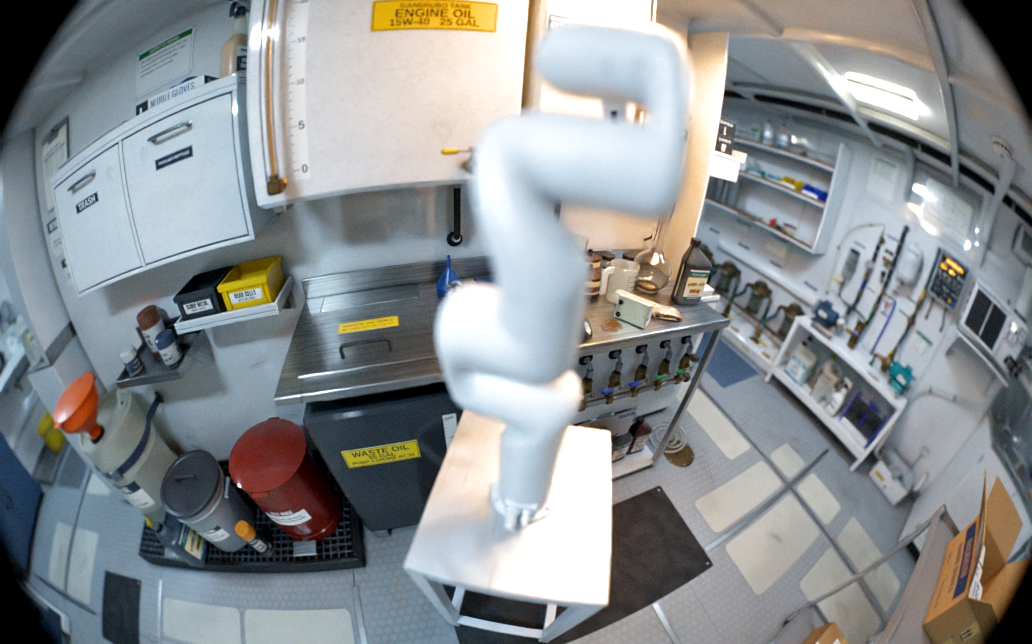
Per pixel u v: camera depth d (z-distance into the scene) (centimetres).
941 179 71.1
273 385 112.1
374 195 90.5
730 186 236.4
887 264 127.7
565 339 31.8
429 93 56.5
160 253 53.2
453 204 100.9
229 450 119.7
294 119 49.1
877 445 133.2
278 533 102.0
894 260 121.2
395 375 73.0
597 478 64.5
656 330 93.3
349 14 40.0
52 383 40.2
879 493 119.8
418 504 109.7
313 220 87.4
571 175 24.1
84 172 26.7
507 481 52.2
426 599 98.5
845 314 158.5
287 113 47.8
